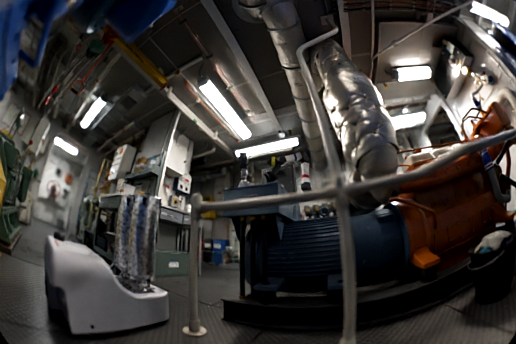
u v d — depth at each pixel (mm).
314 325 611
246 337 552
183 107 2181
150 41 1326
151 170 1684
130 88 1700
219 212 4166
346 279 468
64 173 2932
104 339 232
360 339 385
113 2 306
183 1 1022
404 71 1374
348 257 498
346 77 935
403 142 3058
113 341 251
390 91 1802
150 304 541
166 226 2175
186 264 1965
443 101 1485
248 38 1459
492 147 455
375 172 736
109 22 400
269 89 2094
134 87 1643
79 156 3284
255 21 1285
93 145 2768
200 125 2449
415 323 309
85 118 1911
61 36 743
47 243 294
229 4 1118
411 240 656
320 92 2107
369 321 484
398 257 691
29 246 477
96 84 1440
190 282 668
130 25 444
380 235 794
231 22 1289
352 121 858
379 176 728
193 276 685
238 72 1848
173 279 1565
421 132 2329
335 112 994
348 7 1054
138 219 728
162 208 1738
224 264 2978
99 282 368
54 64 944
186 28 1286
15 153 378
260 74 1882
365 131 783
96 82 1411
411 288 476
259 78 1931
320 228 1001
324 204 2812
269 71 1843
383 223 839
